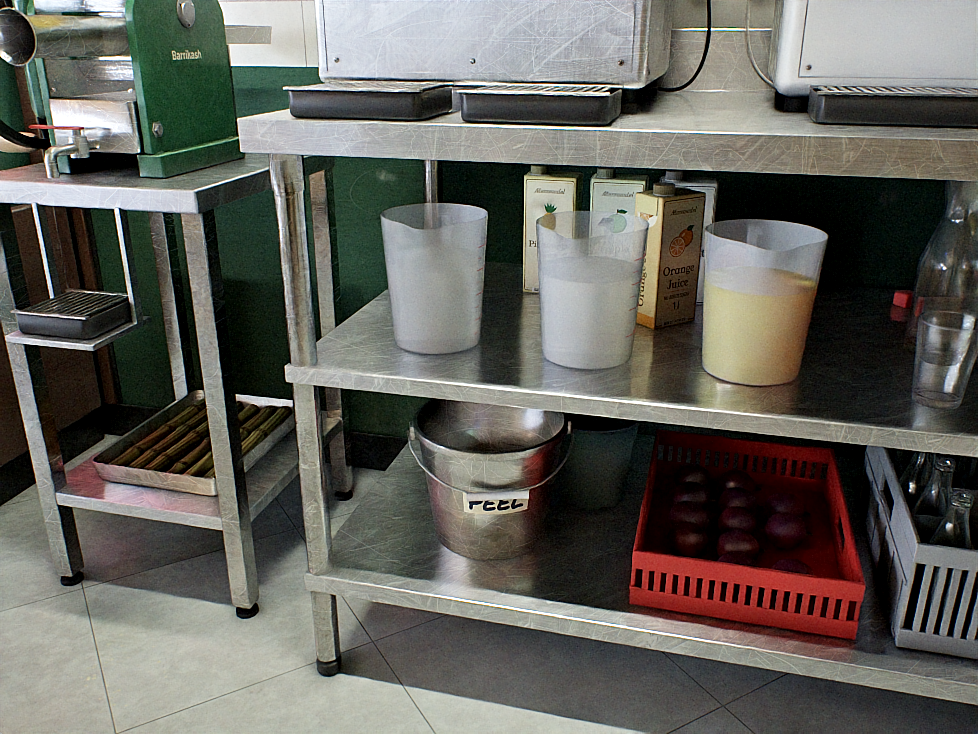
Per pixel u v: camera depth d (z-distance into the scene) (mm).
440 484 1283
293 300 1123
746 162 899
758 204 1561
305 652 1402
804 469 1588
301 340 1144
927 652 1123
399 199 1736
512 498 1240
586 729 1249
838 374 1133
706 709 1285
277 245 1845
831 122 962
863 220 1525
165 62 1284
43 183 1259
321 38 1131
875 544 1309
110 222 1934
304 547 1685
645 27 1028
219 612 1498
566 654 1398
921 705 1293
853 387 1092
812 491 1497
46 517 1520
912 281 1540
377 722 1261
